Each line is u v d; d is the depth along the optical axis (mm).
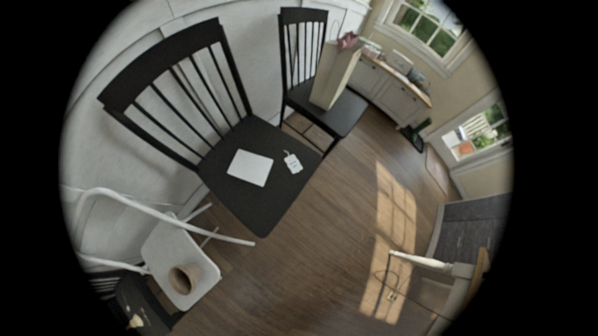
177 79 221
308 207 871
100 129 121
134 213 343
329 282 682
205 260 343
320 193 910
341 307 596
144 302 195
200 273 310
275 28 364
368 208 883
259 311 576
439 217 810
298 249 768
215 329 456
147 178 357
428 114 956
